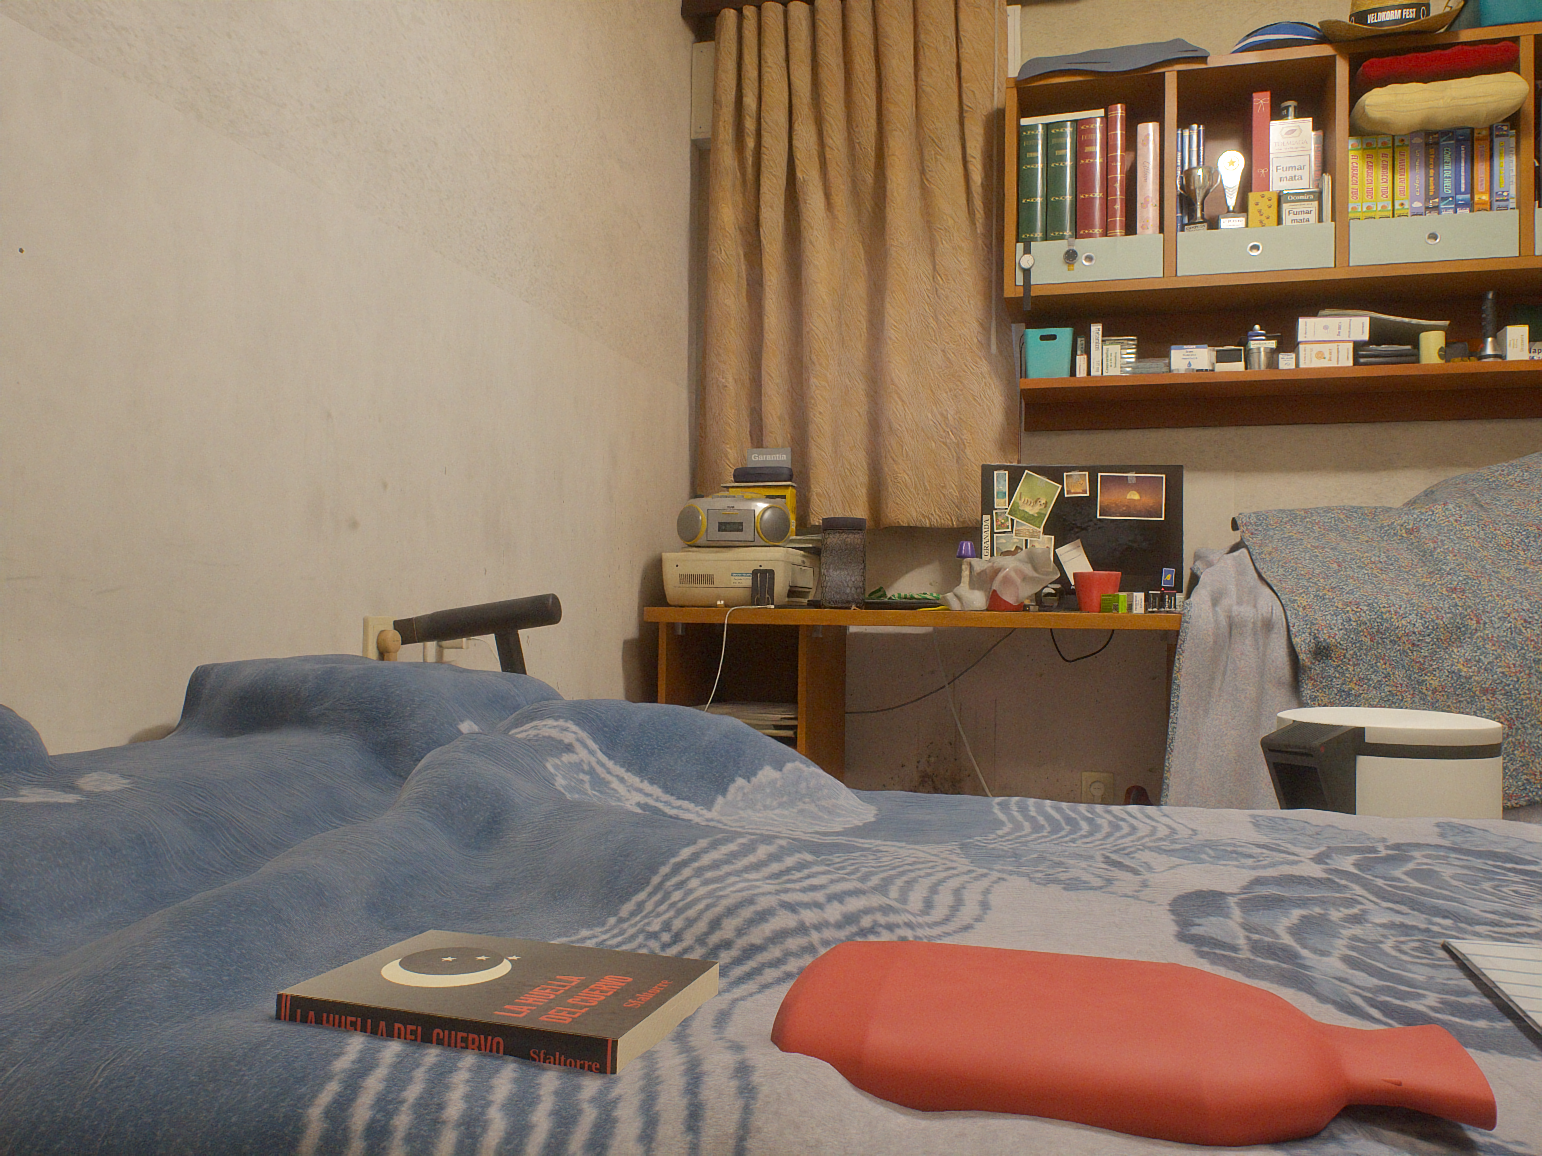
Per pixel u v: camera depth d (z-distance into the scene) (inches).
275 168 65.64
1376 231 106.20
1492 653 92.22
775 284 124.86
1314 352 109.12
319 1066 22.38
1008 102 115.10
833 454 123.37
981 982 23.57
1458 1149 20.58
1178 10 121.38
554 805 42.27
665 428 124.92
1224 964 30.60
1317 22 117.85
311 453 68.80
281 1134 21.01
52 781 38.89
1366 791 66.25
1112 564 113.92
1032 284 114.11
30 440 50.70
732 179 127.07
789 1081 20.38
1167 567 113.61
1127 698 120.76
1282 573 100.97
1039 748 122.92
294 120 67.16
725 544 112.00
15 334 49.97
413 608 79.15
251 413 63.91
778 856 34.20
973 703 124.83
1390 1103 20.94
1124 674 120.90
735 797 51.33
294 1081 21.98
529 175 94.82
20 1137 22.00
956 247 121.92
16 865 32.40
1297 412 116.57
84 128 53.29
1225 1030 21.38
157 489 57.56
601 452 108.89
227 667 56.34
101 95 54.19
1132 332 120.91
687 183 131.07
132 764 43.34
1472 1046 25.98
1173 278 110.59
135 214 56.14
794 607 107.30
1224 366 111.23
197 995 25.85
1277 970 29.93
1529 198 103.01
